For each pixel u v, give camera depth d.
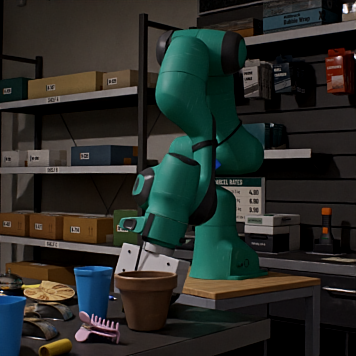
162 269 1.309
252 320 1.308
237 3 3.137
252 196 3.070
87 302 1.273
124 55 3.666
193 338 1.160
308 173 2.888
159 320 1.204
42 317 1.305
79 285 1.280
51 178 4.064
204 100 1.484
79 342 1.120
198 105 1.470
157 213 1.318
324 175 2.838
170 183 1.319
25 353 1.044
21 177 4.262
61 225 3.500
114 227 3.185
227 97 1.720
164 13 3.477
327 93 2.833
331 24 2.635
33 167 3.540
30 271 3.621
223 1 3.191
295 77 2.807
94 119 3.818
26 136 4.233
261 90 2.908
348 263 2.382
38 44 4.167
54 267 3.600
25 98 3.728
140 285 1.178
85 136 3.866
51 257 4.055
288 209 2.952
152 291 1.180
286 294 1.713
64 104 3.751
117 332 1.113
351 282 2.321
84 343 1.114
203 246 1.794
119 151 3.255
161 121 3.481
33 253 4.108
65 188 3.977
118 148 3.250
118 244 3.170
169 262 1.305
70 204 3.945
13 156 3.727
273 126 2.900
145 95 3.043
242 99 3.120
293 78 2.788
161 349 1.096
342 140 2.785
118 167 3.119
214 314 1.365
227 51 1.556
